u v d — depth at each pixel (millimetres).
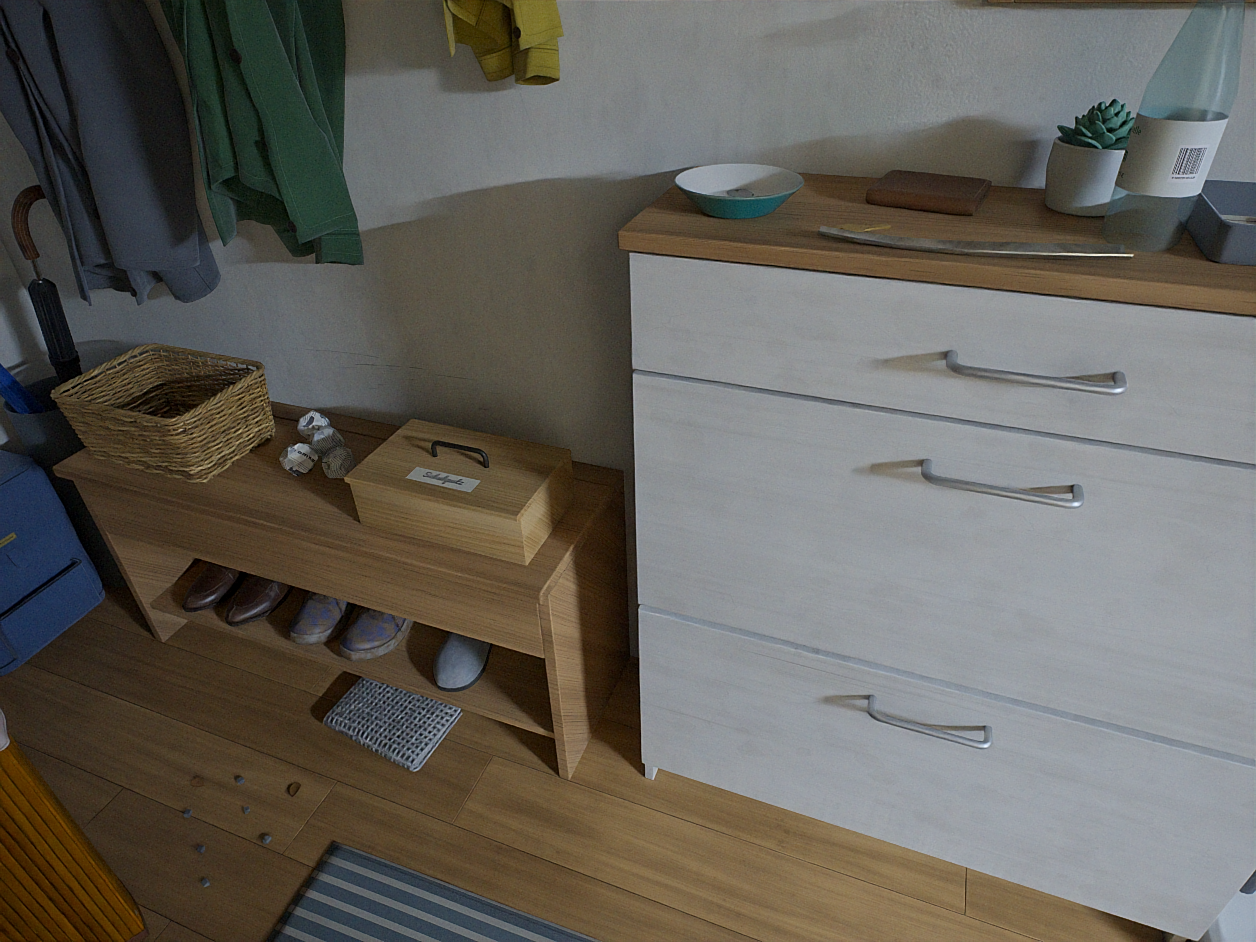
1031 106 839
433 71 1063
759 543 951
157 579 1601
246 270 1391
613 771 1363
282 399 1544
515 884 1206
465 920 1160
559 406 1298
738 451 890
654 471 950
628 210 1069
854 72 882
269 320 1438
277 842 1273
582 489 1274
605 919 1159
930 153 898
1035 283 676
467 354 1310
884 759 1077
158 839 1283
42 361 1716
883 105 889
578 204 1091
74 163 1194
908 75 864
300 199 1070
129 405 1442
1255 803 892
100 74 1141
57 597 1602
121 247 1225
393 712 1443
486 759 1390
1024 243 708
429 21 1028
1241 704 830
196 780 1368
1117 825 987
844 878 1199
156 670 1582
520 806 1313
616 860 1233
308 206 1083
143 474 1346
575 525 1198
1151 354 678
